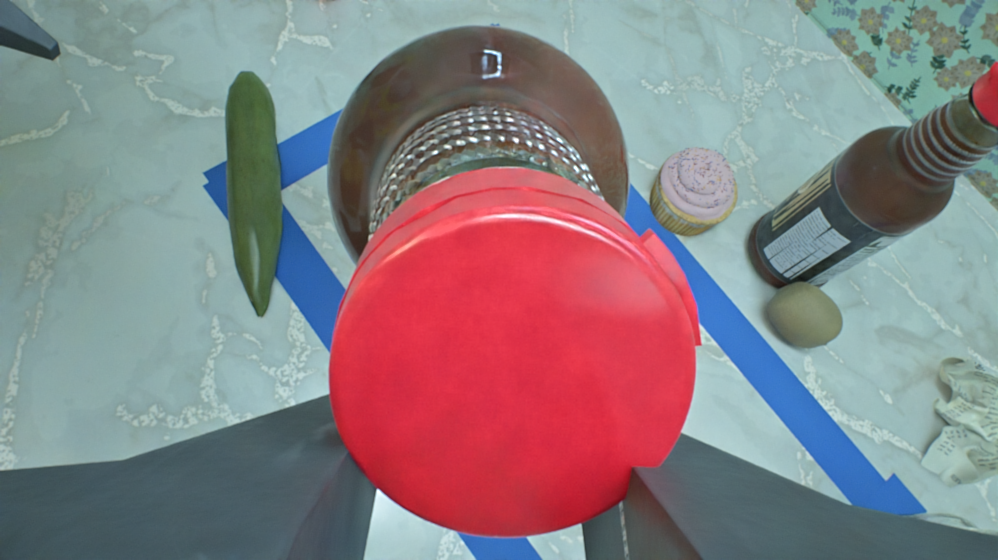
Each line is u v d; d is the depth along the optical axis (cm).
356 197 13.2
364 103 13.2
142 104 49.3
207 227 46.9
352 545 6.9
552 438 6.2
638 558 5.9
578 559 43.3
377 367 5.9
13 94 48.0
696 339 6.5
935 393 51.3
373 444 6.1
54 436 41.0
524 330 5.9
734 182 51.1
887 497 47.8
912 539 5.1
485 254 5.6
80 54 49.9
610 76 56.6
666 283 5.9
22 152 46.7
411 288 5.7
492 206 5.6
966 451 49.9
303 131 50.5
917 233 56.0
